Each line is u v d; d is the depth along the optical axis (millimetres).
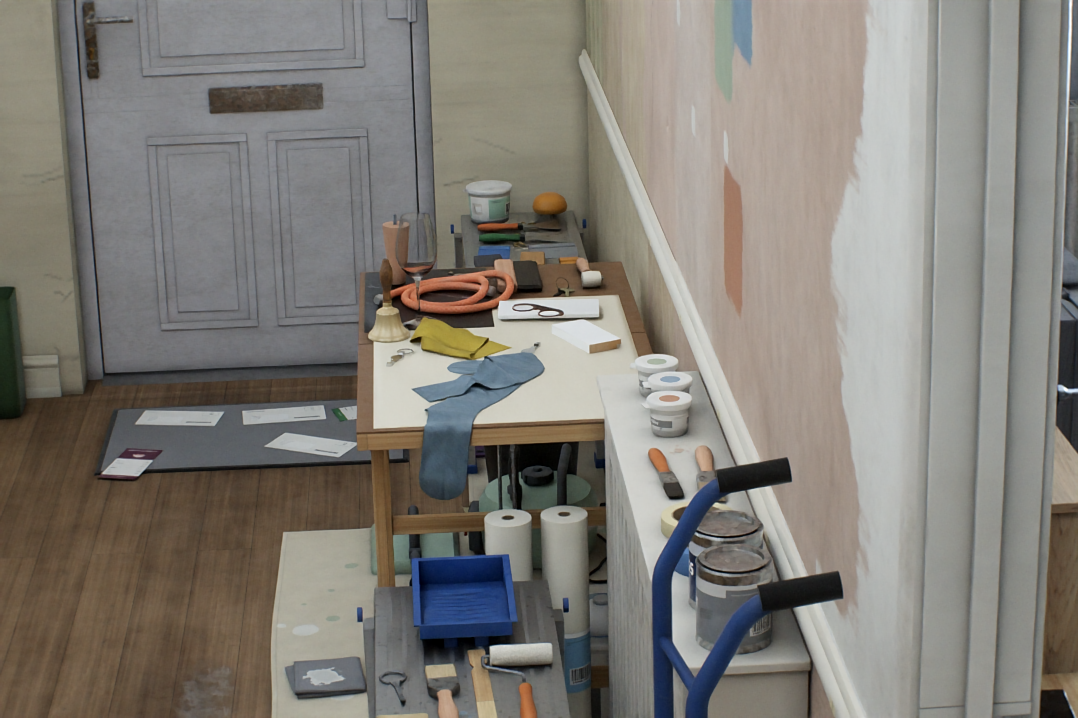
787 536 3299
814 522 3101
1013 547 2480
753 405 3619
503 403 4402
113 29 6562
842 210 2804
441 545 5582
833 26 2802
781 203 3260
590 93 6195
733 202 3739
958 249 2374
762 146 3408
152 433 6417
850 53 2704
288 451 6265
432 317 4901
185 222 6742
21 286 6644
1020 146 2344
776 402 3387
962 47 2310
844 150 2773
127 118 6643
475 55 6516
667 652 2974
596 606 4668
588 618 4401
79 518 5871
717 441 3932
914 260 2397
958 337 2403
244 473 6137
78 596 5426
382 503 4415
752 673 3151
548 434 4302
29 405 6671
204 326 6840
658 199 4846
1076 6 6566
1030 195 2361
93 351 6841
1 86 6463
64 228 6599
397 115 6686
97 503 5963
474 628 3946
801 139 3070
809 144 3011
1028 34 2309
